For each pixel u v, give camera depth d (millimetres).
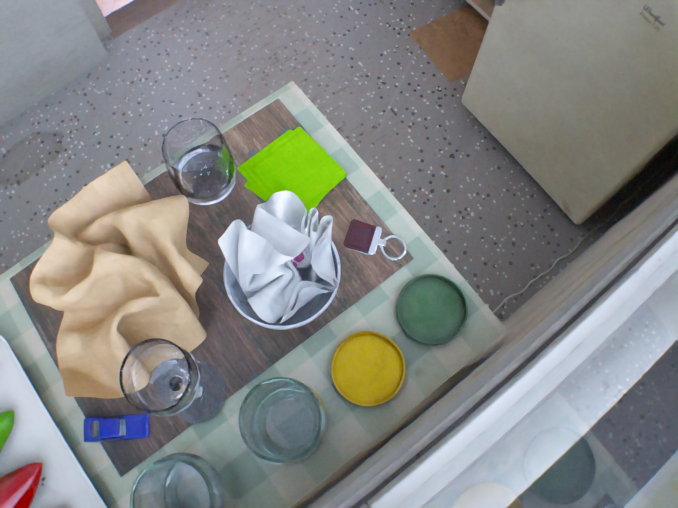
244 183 725
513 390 438
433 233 1634
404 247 698
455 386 647
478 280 1589
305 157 734
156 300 583
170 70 1812
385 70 1824
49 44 1619
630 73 1106
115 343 573
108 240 679
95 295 621
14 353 632
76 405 628
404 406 638
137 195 692
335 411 634
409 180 1690
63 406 627
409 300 678
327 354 656
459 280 689
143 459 609
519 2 1251
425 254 700
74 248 631
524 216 1659
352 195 723
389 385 644
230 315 667
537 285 1587
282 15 1897
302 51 1844
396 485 413
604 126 1265
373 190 728
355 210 716
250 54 1837
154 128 1735
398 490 411
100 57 1801
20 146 1708
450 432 456
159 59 1827
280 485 605
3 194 1651
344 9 1911
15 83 1644
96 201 671
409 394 642
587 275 624
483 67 1525
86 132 1728
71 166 1686
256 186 721
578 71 1230
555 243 1632
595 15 1090
